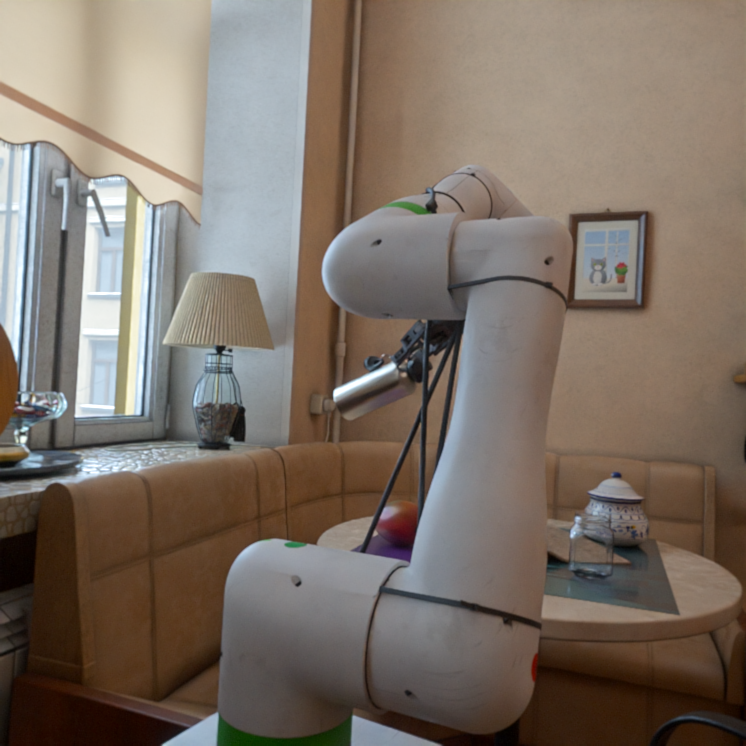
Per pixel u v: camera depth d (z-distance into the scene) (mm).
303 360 2210
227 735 630
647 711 1595
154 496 1302
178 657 1330
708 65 2095
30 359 1651
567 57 2239
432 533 602
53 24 1582
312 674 594
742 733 719
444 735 1697
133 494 1240
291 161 2150
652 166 2137
